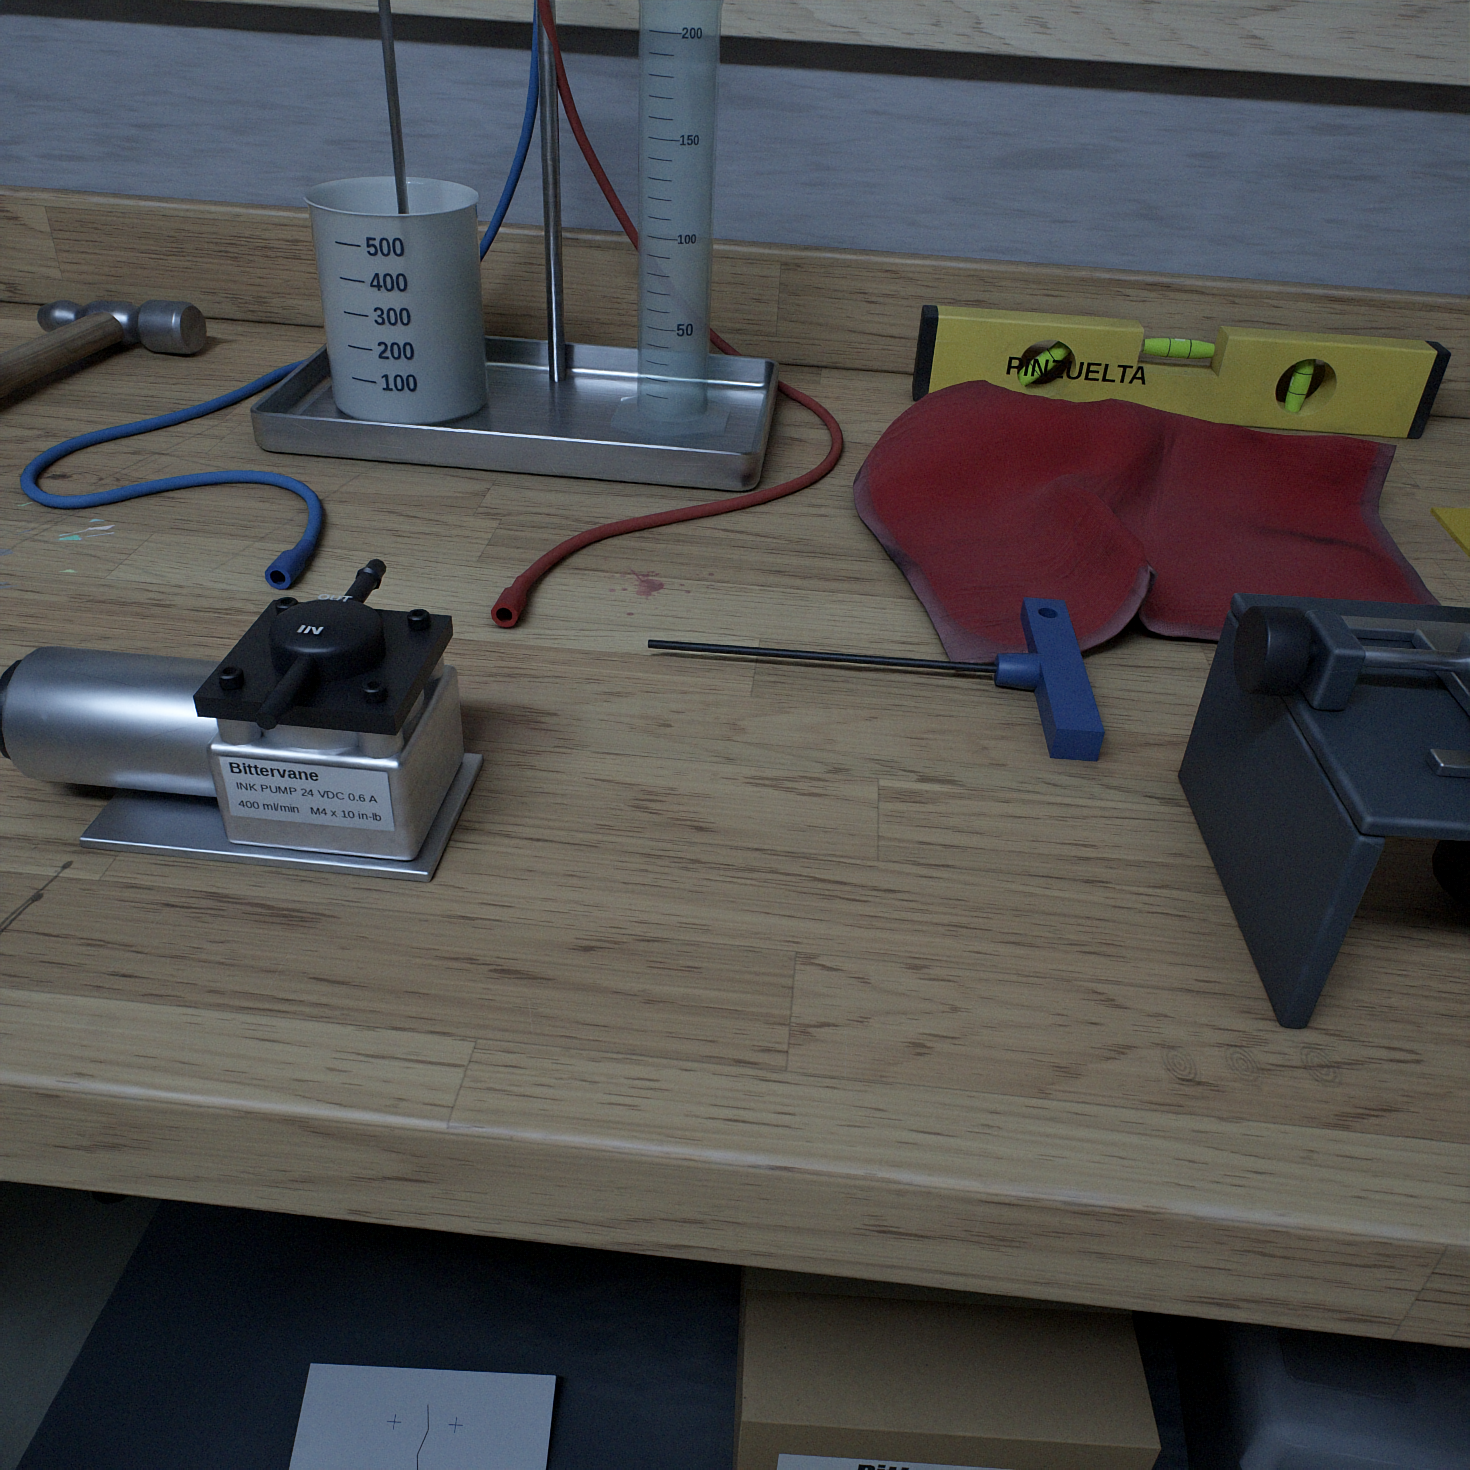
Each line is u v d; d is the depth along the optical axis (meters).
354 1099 0.320
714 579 0.561
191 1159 0.331
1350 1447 0.774
